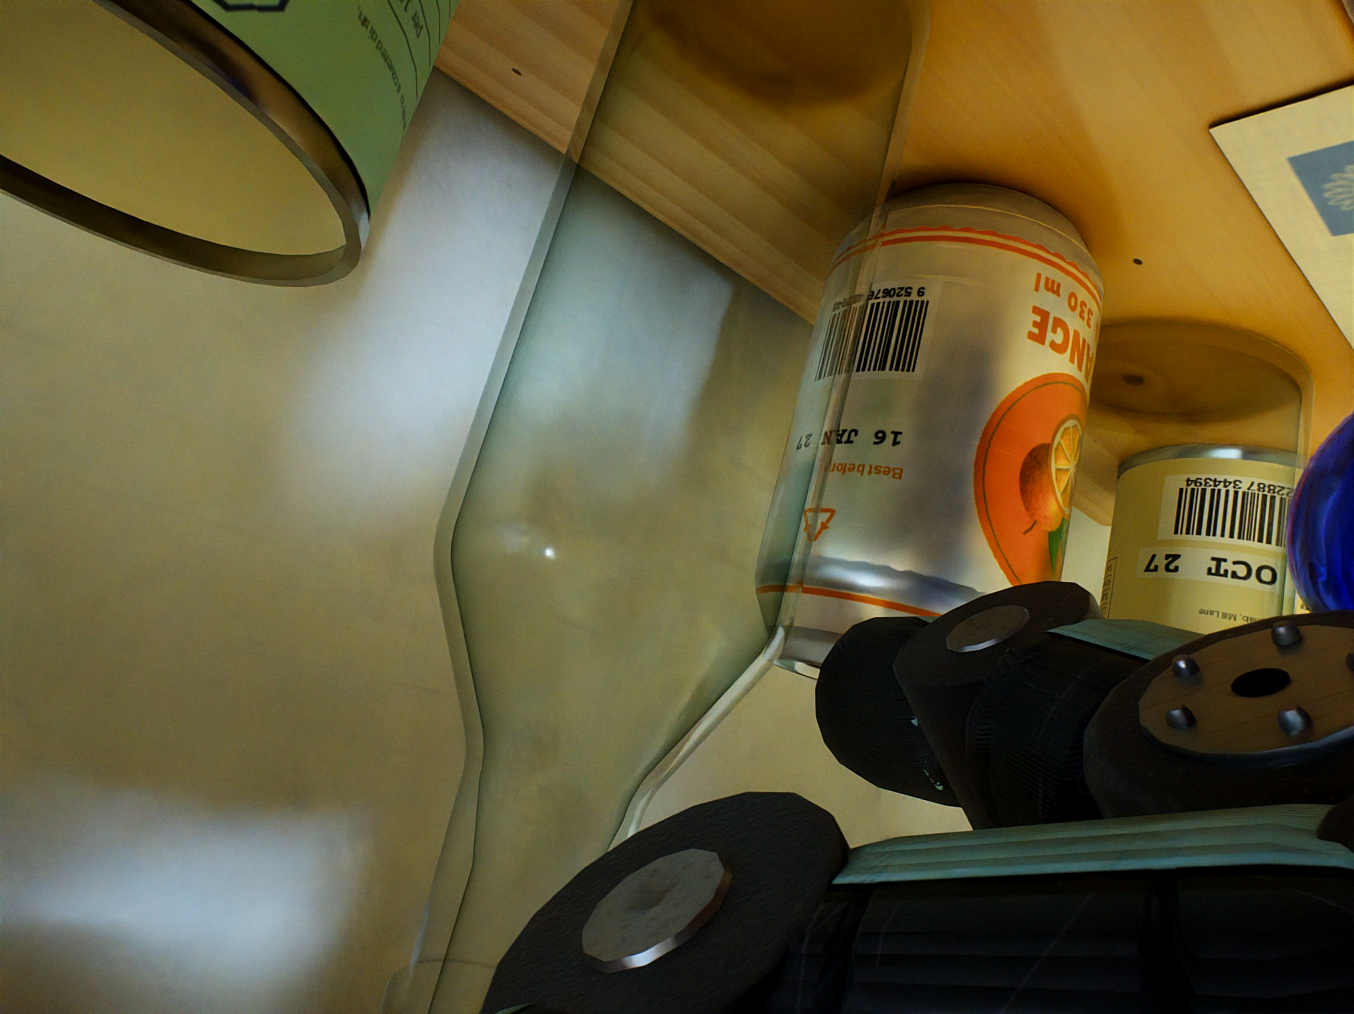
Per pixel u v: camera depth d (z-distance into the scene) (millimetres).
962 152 195
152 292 191
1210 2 144
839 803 316
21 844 173
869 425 185
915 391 183
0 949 171
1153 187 188
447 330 232
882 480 179
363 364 218
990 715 90
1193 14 147
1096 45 158
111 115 143
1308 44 147
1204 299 221
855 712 116
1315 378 242
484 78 216
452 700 229
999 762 86
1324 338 223
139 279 189
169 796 189
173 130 147
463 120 237
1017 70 168
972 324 184
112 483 185
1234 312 223
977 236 190
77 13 140
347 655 213
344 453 214
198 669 193
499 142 243
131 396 187
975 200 196
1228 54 152
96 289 184
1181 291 221
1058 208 204
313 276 133
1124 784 61
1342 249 188
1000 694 90
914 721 106
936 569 171
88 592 181
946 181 205
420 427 226
